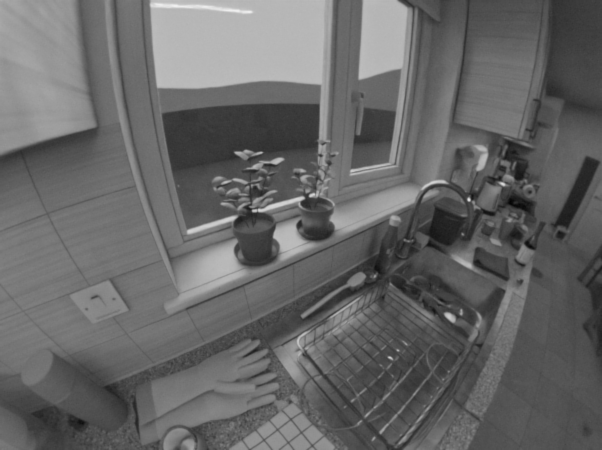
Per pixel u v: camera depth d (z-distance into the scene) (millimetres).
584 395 757
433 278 911
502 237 984
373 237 813
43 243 217
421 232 1041
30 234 199
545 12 355
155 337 422
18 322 209
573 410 712
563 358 1055
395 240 715
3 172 148
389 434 345
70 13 104
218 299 493
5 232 171
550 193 2708
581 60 862
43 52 74
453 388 413
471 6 545
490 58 597
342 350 531
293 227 668
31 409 245
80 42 141
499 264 793
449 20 618
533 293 1711
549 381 946
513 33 482
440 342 531
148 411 328
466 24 605
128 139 296
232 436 339
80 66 148
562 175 2452
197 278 468
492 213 1237
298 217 722
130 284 341
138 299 363
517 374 1065
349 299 678
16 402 216
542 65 605
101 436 271
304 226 618
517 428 768
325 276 730
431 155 954
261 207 512
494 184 1178
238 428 354
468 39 627
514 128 636
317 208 631
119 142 245
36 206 195
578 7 422
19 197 174
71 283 265
